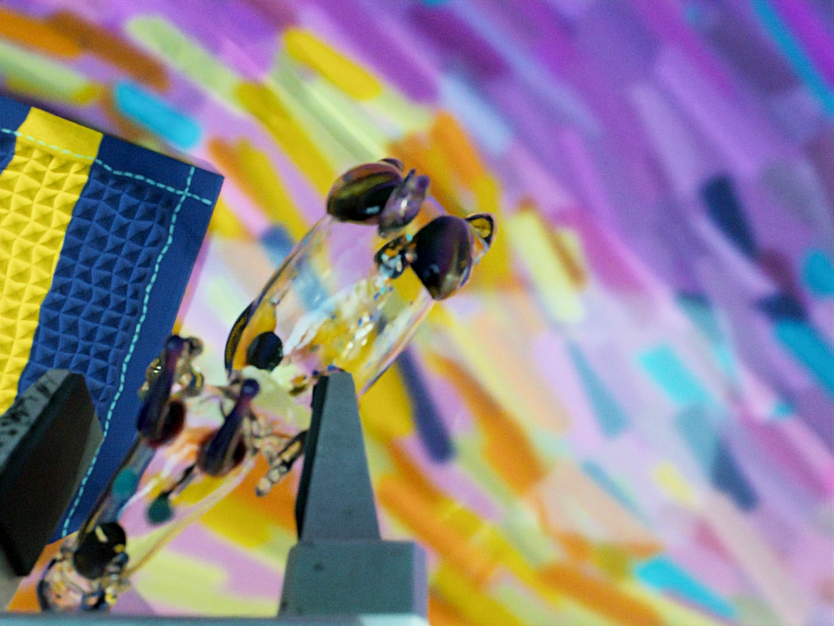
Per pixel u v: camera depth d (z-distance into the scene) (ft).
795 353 0.550
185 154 0.596
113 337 0.591
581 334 0.566
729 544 0.558
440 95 0.574
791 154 0.547
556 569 0.573
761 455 0.554
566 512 0.571
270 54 0.587
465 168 0.573
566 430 0.569
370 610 0.224
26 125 0.563
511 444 0.574
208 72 0.593
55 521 0.327
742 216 0.552
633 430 0.564
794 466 0.552
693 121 0.554
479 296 0.574
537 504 0.573
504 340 0.573
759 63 0.548
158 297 0.585
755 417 0.554
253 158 0.591
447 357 0.578
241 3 0.589
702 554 0.561
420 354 0.580
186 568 0.605
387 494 0.585
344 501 0.277
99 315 0.588
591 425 0.567
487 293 0.573
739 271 0.553
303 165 0.586
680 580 0.563
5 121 0.558
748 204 0.551
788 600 0.555
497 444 0.575
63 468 0.334
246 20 0.589
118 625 0.179
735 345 0.554
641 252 0.560
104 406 0.599
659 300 0.560
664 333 0.560
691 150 0.555
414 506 0.583
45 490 0.318
